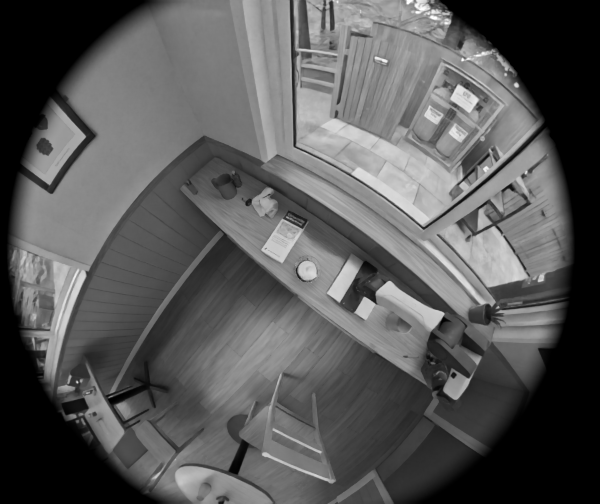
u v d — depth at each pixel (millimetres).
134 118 375
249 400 1037
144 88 316
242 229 687
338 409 983
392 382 1029
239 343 1224
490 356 354
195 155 798
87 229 420
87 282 490
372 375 1078
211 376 1108
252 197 742
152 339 1198
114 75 176
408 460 489
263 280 1408
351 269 597
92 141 269
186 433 833
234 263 1465
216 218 711
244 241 668
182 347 1192
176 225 993
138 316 1012
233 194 727
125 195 553
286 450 361
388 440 774
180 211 958
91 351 565
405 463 479
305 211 707
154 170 632
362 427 883
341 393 1041
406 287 579
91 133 242
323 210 637
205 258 1489
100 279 578
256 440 590
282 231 653
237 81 321
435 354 221
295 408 1008
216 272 1440
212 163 848
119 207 552
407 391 970
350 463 706
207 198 755
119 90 237
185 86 431
